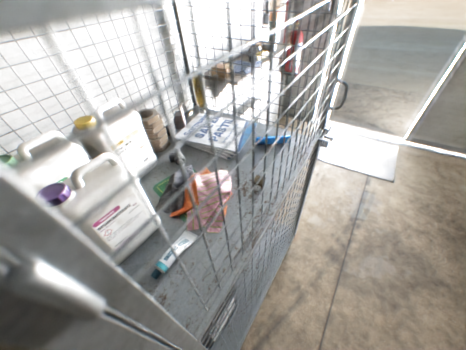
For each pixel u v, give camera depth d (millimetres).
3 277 111
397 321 1259
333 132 2571
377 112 2849
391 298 1339
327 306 1321
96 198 488
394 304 1317
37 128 711
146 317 239
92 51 796
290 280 1434
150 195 809
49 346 149
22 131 712
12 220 106
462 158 2169
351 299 1342
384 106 2948
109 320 190
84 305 144
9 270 113
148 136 925
